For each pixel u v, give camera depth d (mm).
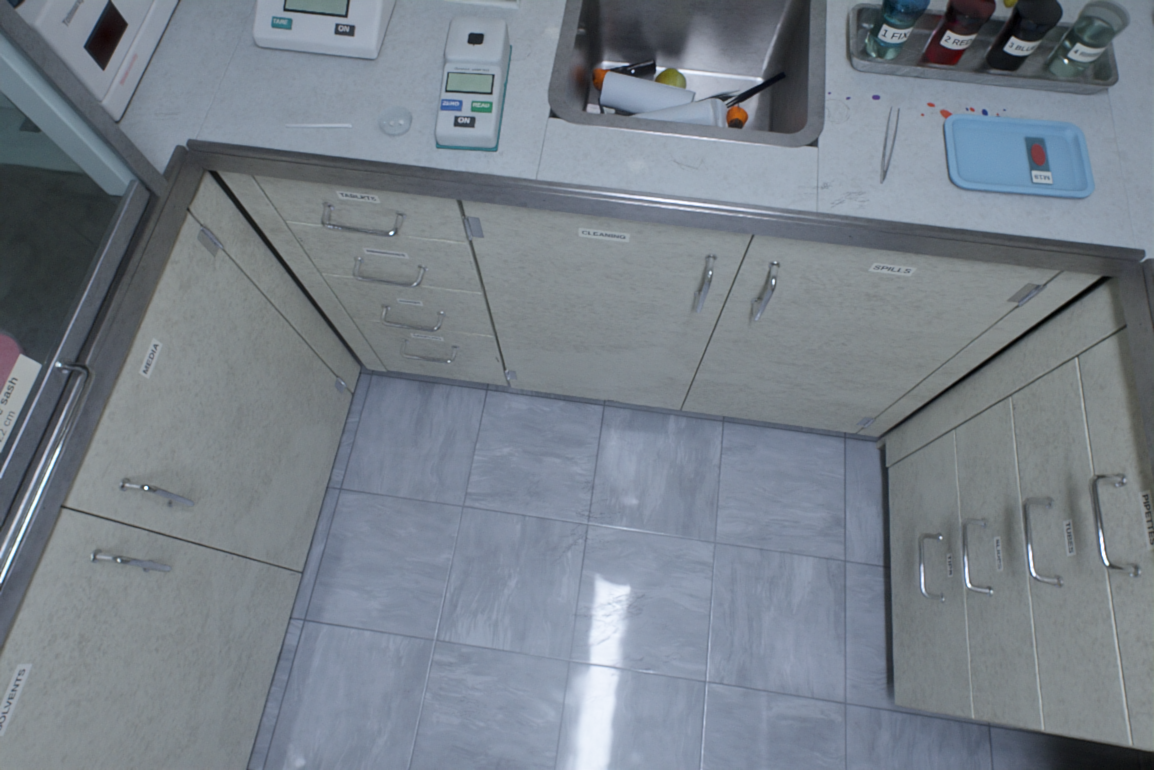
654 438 1705
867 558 1597
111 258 813
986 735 1462
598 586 1574
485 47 917
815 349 1231
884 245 890
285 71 969
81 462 821
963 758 1446
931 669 1255
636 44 1180
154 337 919
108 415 855
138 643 971
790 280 1031
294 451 1373
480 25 931
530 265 1098
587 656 1519
